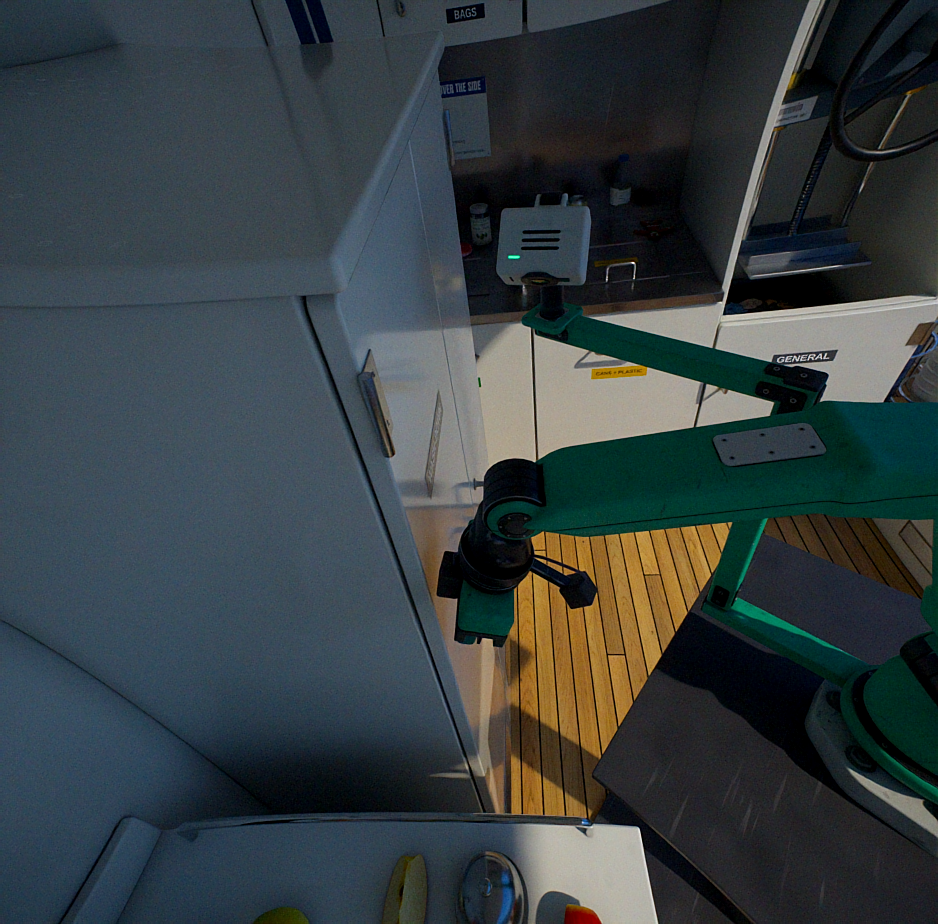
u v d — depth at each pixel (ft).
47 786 2.085
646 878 2.206
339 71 2.097
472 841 2.330
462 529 2.582
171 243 1.041
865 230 6.075
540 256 1.866
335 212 1.082
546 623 6.245
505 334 5.451
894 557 6.437
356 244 1.046
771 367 1.857
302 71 2.152
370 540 1.539
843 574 3.111
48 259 1.016
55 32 2.382
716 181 5.216
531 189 6.355
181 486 1.405
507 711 4.913
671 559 6.681
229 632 1.942
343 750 2.751
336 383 1.170
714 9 5.357
